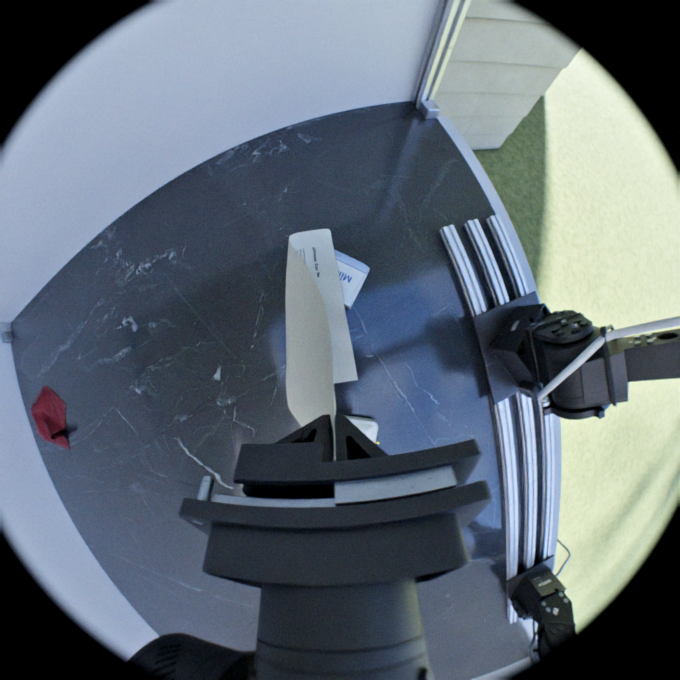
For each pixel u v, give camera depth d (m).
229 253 0.371
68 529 0.387
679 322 0.079
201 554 0.390
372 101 0.344
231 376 0.375
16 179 0.164
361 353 0.368
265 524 0.064
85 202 0.287
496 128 0.844
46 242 0.295
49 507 0.367
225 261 0.372
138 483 0.391
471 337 0.361
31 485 0.347
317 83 0.277
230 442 0.378
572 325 0.173
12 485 0.301
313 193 0.365
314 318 0.178
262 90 0.262
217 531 0.064
